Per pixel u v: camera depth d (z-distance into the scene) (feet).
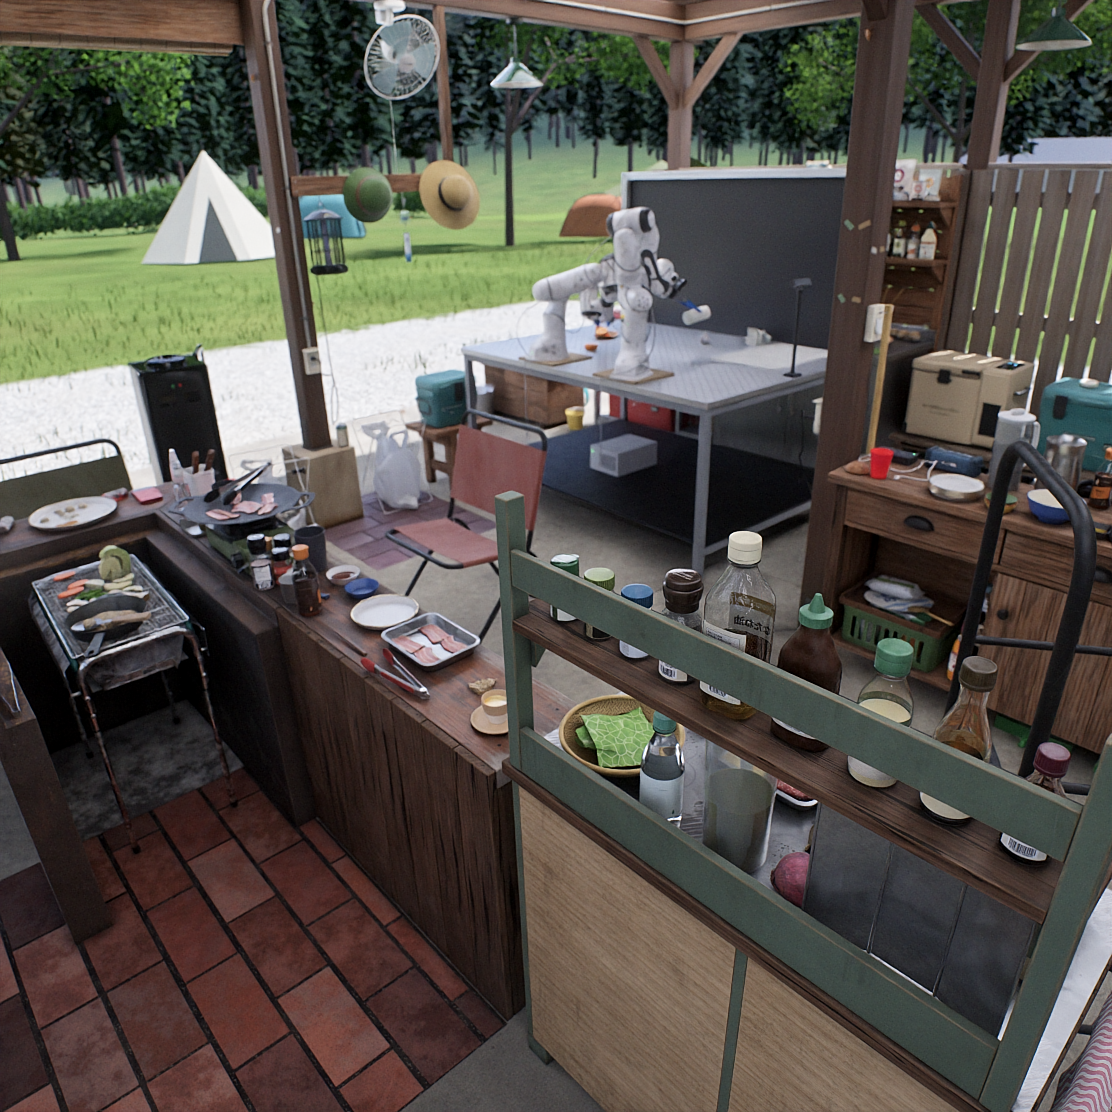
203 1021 5.913
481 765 5.001
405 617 6.696
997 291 14.182
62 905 6.350
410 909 6.678
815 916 3.440
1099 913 3.529
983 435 13.618
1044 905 2.423
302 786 7.665
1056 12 10.644
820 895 3.384
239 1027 5.865
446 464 16.096
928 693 9.544
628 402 18.819
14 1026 5.848
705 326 15.666
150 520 9.062
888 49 7.866
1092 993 3.178
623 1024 4.580
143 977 6.253
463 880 5.669
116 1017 5.937
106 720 9.167
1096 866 2.242
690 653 3.241
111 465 10.328
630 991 4.409
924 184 13.931
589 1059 5.042
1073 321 13.428
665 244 15.819
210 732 9.153
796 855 3.629
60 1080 5.479
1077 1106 2.999
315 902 6.931
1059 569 7.668
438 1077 5.512
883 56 7.921
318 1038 5.785
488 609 11.701
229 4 11.580
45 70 71.571
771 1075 3.691
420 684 5.698
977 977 2.945
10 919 6.762
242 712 8.007
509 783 5.079
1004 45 12.967
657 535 13.974
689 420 18.454
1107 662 7.585
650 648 3.412
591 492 13.824
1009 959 2.777
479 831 5.232
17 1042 5.732
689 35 17.197
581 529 14.287
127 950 6.482
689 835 3.672
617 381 11.959
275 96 12.002
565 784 4.235
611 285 12.402
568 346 14.590
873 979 3.020
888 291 15.498
